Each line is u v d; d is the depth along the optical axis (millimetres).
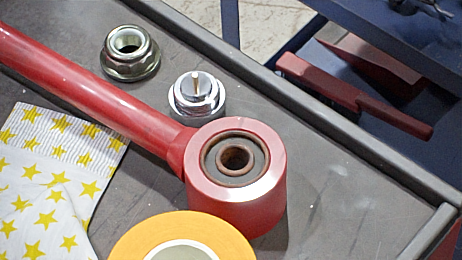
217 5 2089
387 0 1423
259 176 610
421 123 1653
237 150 626
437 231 623
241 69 700
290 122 685
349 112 1726
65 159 670
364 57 1824
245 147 622
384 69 1759
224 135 628
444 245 651
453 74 1308
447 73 1315
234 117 635
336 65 1822
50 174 664
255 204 607
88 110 666
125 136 661
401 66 1811
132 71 702
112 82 709
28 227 629
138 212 651
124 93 664
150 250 566
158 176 665
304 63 1748
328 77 1730
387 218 642
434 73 1333
